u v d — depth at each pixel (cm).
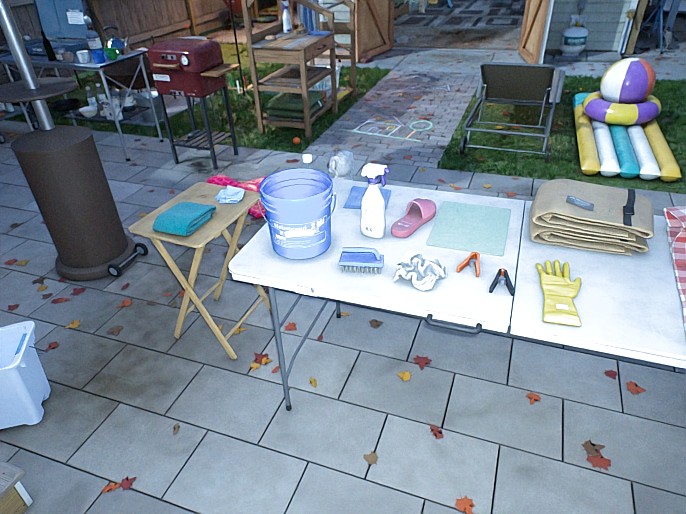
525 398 208.8
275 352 237.0
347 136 470.2
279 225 162.0
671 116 476.2
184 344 244.3
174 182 400.7
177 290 281.0
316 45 449.3
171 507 176.2
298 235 159.0
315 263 166.4
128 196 383.4
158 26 823.6
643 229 155.7
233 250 244.6
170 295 276.9
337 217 191.7
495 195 359.6
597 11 657.8
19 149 254.4
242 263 168.2
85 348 245.0
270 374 225.6
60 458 194.6
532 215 168.9
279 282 160.7
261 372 226.9
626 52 671.8
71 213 272.7
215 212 214.6
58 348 245.8
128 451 195.8
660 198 345.3
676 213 168.3
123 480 185.2
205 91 384.9
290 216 158.3
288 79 461.5
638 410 202.1
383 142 453.9
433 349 234.4
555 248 167.9
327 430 199.6
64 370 233.1
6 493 166.9
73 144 258.6
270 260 169.0
